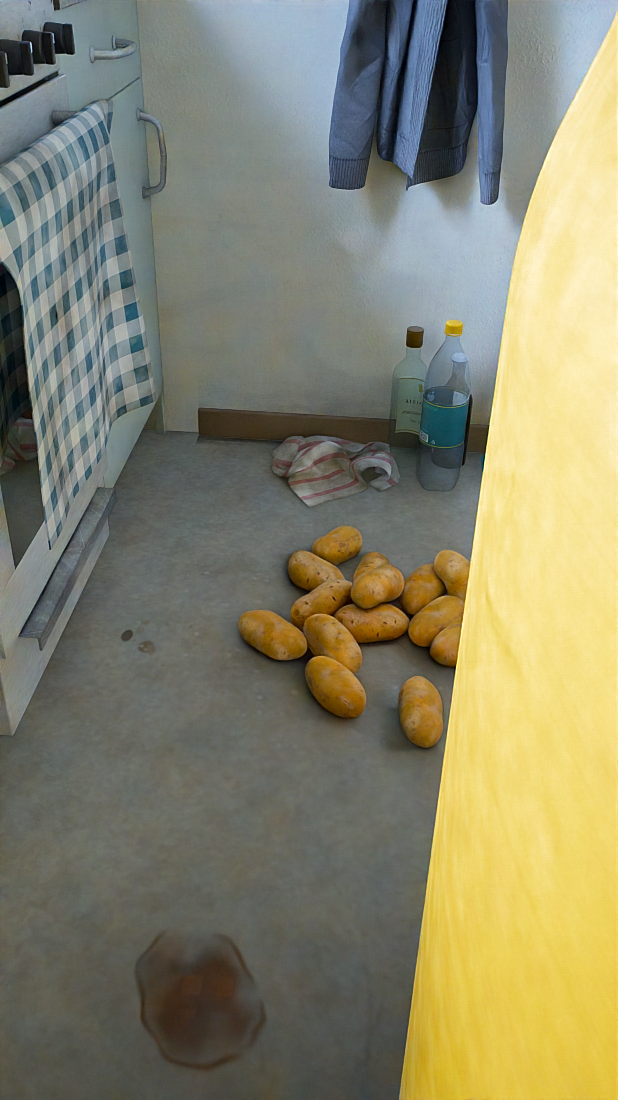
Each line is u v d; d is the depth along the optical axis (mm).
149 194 1784
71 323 1159
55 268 1091
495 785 319
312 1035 1015
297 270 1903
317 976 1069
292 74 1717
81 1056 993
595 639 231
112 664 1482
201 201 1848
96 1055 994
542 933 280
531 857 285
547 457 260
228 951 1091
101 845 1205
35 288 1040
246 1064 989
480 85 1625
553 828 266
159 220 1874
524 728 286
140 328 1387
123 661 1488
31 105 1190
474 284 1889
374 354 1984
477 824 346
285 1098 963
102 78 1503
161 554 1728
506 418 314
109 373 1356
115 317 1347
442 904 423
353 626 1507
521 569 286
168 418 2103
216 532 1791
